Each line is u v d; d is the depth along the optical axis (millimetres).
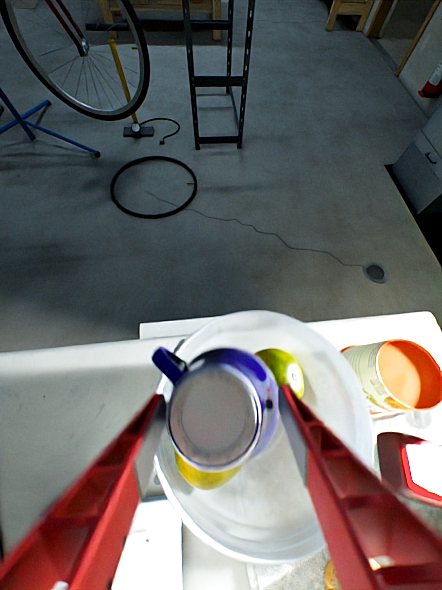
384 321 446
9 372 378
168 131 2001
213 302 1367
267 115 2167
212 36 2780
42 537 53
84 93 2174
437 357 417
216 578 292
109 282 1388
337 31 3006
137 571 263
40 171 1736
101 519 54
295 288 1430
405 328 442
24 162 1767
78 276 1395
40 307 1305
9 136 1880
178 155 1881
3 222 1531
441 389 288
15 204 1597
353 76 2544
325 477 61
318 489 65
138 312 1320
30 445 339
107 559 54
